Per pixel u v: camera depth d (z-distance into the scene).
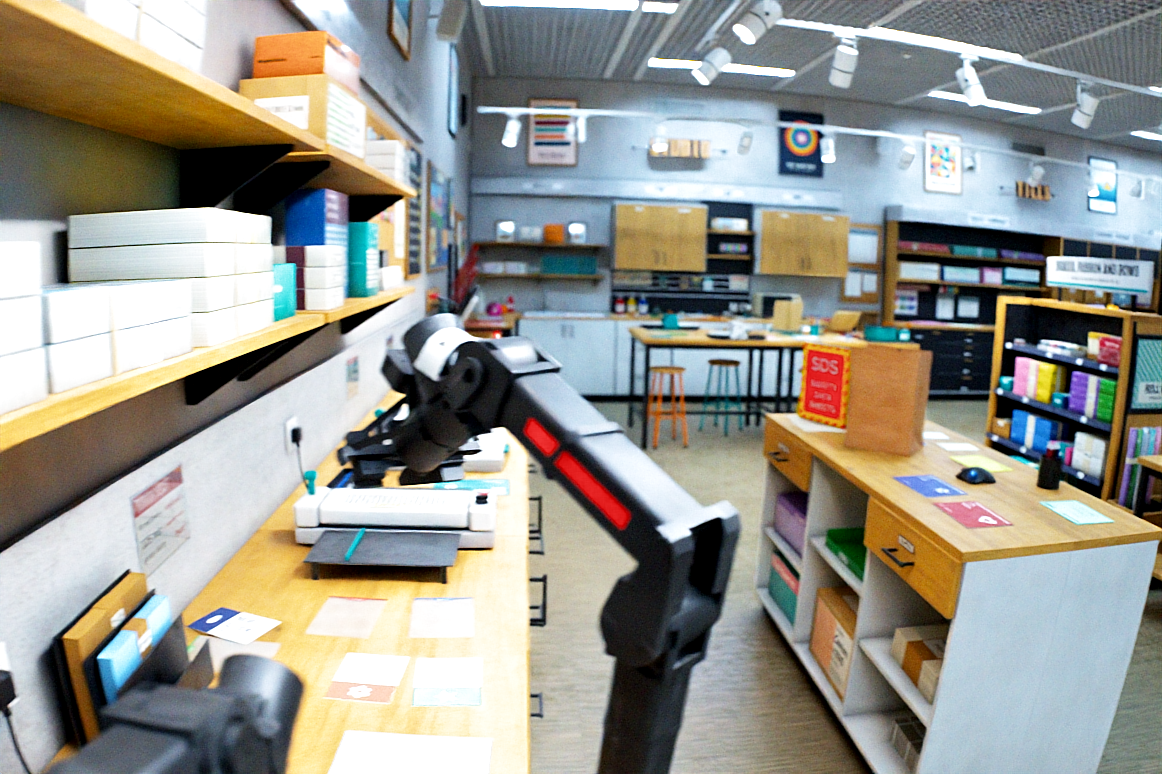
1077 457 3.723
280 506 1.887
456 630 1.286
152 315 0.775
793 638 2.792
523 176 8.302
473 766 0.906
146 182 1.156
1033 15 4.651
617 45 6.768
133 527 1.105
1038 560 1.643
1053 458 2.072
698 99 8.267
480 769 0.901
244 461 1.639
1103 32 4.661
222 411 1.548
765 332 6.804
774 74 7.541
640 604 0.537
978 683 1.691
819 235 8.268
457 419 0.698
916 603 2.218
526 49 7.027
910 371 2.448
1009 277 8.516
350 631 1.260
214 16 1.355
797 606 2.772
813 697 2.583
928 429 2.914
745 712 2.509
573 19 6.041
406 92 3.650
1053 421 4.037
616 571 3.768
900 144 8.474
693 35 6.361
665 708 0.574
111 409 1.071
